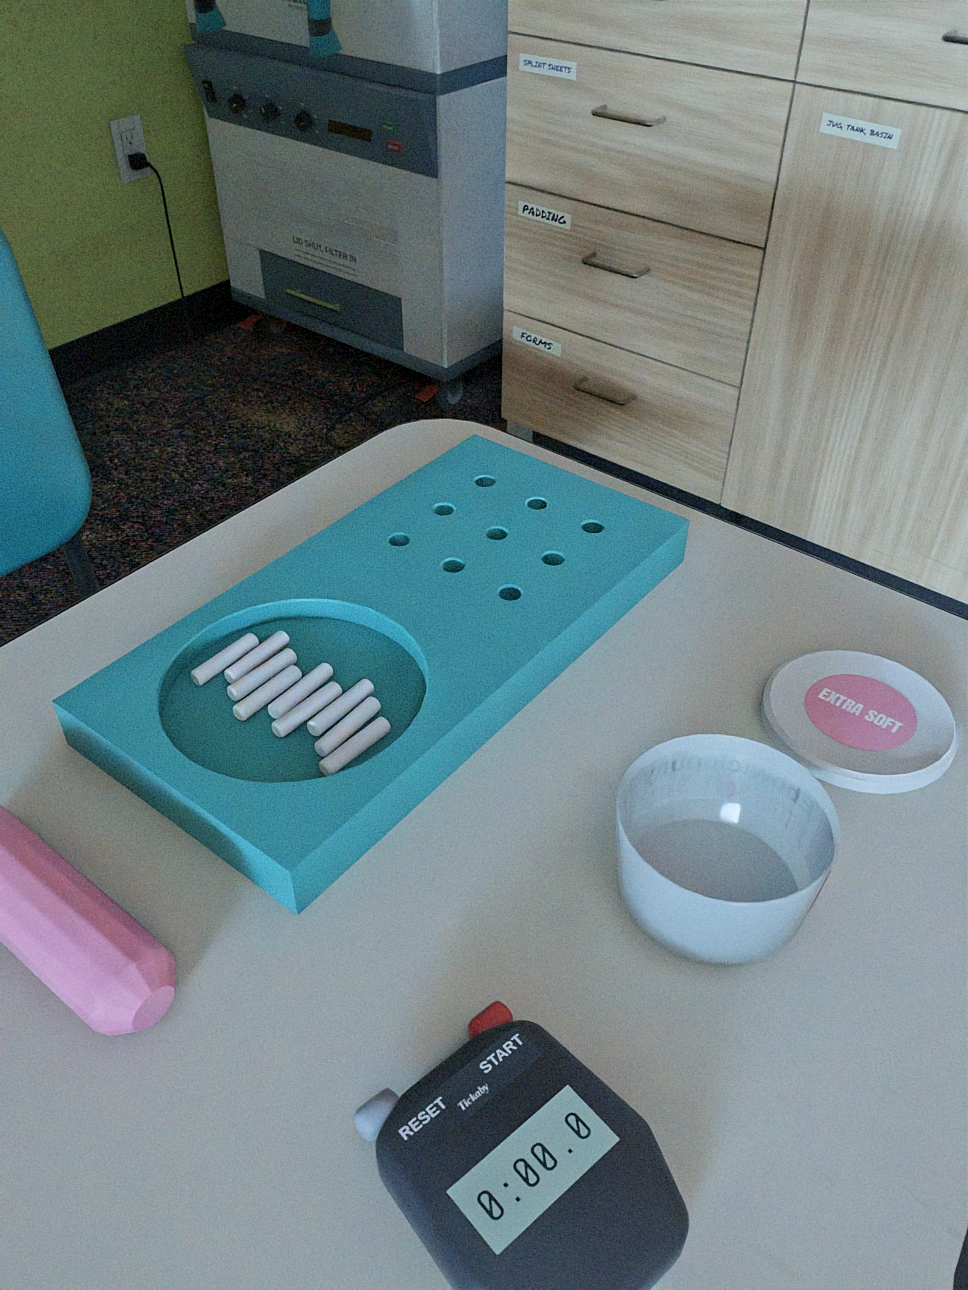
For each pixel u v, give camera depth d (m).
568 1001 0.338
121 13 1.969
